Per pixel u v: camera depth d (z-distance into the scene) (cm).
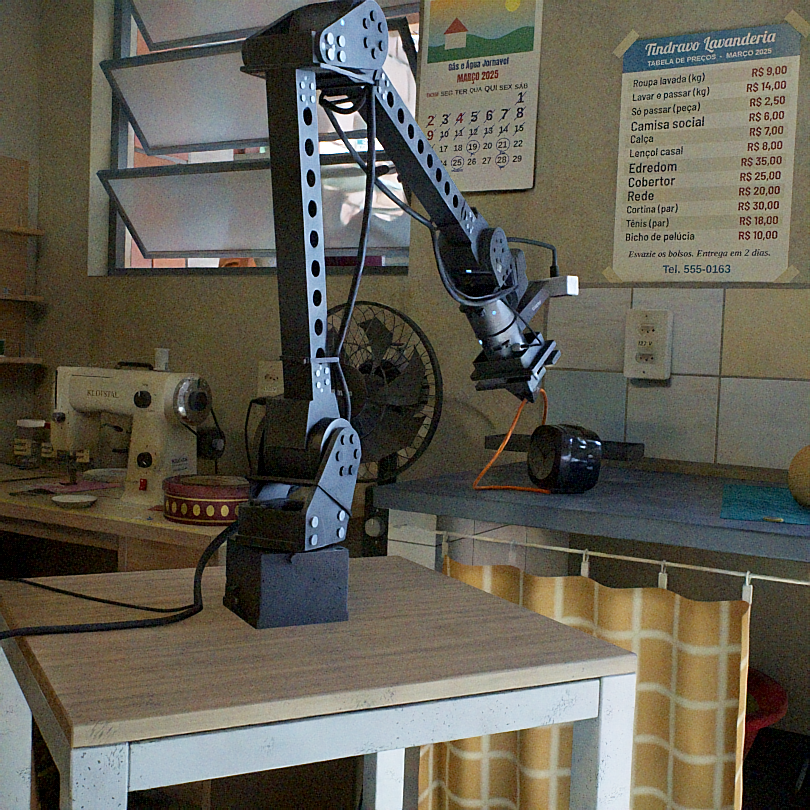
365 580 113.2
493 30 196.1
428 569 120.3
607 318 186.5
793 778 152.9
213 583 108.9
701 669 122.3
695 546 124.1
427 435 167.5
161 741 70.3
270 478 96.5
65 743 69.1
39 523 194.8
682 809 125.1
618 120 185.3
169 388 197.9
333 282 216.7
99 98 252.9
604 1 186.1
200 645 86.3
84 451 240.6
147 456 198.1
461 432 202.4
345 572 95.5
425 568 120.8
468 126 198.6
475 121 197.9
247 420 213.4
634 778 129.4
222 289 231.8
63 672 77.9
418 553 147.6
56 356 258.8
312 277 95.4
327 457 95.4
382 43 99.0
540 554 179.9
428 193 119.2
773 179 171.9
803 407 170.2
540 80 192.5
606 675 87.7
